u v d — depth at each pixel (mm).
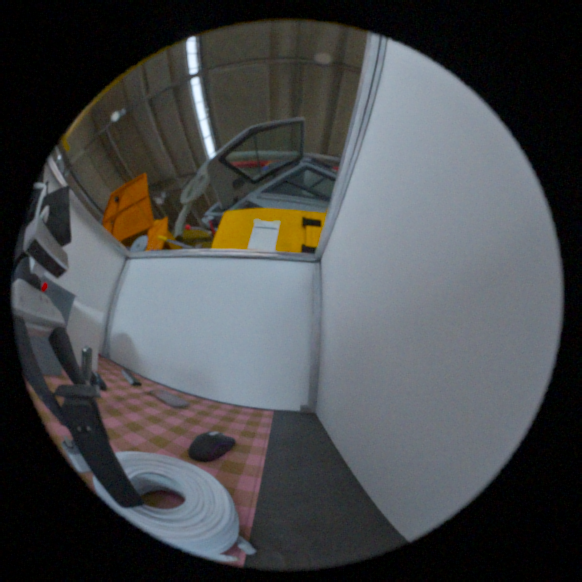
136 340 628
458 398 69
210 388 587
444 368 96
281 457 244
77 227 320
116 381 359
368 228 279
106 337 585
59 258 53
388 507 56
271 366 631
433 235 121
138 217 1545
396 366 171
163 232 1376
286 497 122
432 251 125
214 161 1068
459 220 84
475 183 53
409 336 157
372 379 222
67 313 188
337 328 442
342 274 435
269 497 120
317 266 757
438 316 116
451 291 101
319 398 530
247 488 135
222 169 1191
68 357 56
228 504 66
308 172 2127
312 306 717
